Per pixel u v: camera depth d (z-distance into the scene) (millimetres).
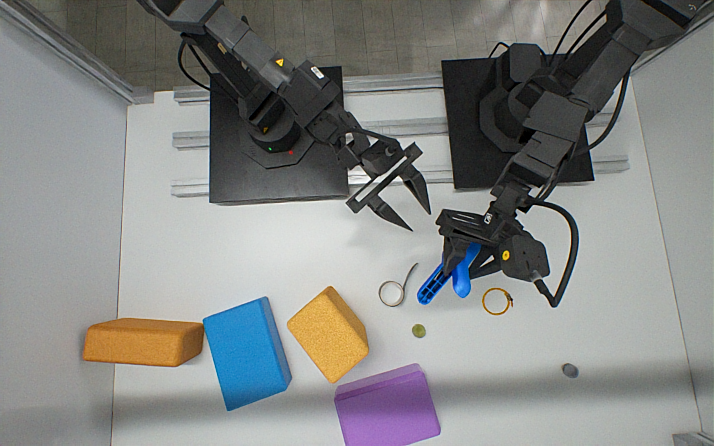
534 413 790
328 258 850
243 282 842
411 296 834
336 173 836
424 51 1924
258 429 790
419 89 902
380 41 1936
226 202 874
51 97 681
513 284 837
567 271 308
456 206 868
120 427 793
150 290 841
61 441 659
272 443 785
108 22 1968
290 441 785
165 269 849
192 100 889
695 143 761
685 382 798
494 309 828
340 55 1924
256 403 798
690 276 789
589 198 869
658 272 838
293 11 1970
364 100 915
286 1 1980
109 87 832
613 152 887
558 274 839
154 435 789
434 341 817
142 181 885
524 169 390
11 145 594
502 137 838
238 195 829
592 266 842
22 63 623
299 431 788
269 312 800
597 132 896
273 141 766
